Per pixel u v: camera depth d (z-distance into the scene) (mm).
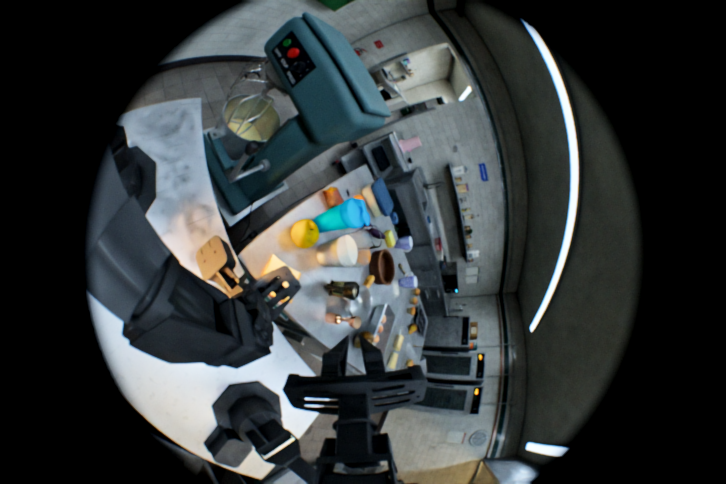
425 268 2822
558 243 1179
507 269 2829
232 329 83
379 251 881
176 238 209
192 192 237
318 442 1161
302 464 145
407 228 3223
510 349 2215
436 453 1338
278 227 461
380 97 420
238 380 265
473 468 779
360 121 357
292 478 313
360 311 713
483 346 2594
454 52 980
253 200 773
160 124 113
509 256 2647
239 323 94
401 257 1254
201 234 261
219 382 223
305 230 459
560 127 538
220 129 436
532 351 1696
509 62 586
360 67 331
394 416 2259
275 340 384
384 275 975
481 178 2098
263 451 142
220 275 155
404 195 2164
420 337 1522
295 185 1560
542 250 1653
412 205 2213
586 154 367
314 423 1232
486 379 2063
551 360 1022
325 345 553
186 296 58
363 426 92
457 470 881
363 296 734
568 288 961
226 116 500
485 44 656
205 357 68
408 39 1039
